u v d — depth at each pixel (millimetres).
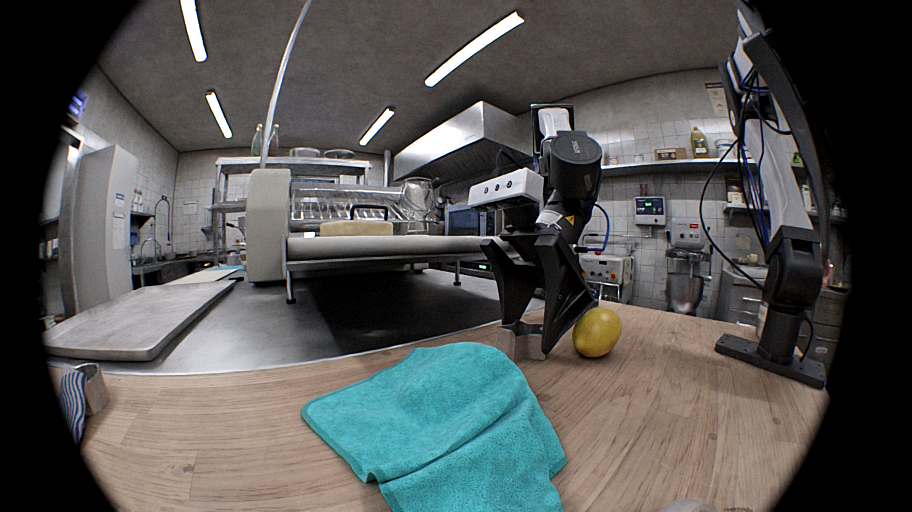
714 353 175
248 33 897
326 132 3197
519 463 97
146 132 1177
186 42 585
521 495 85
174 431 77
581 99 2062
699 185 1259
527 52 1560
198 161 2538
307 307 444
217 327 283
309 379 199
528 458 98
